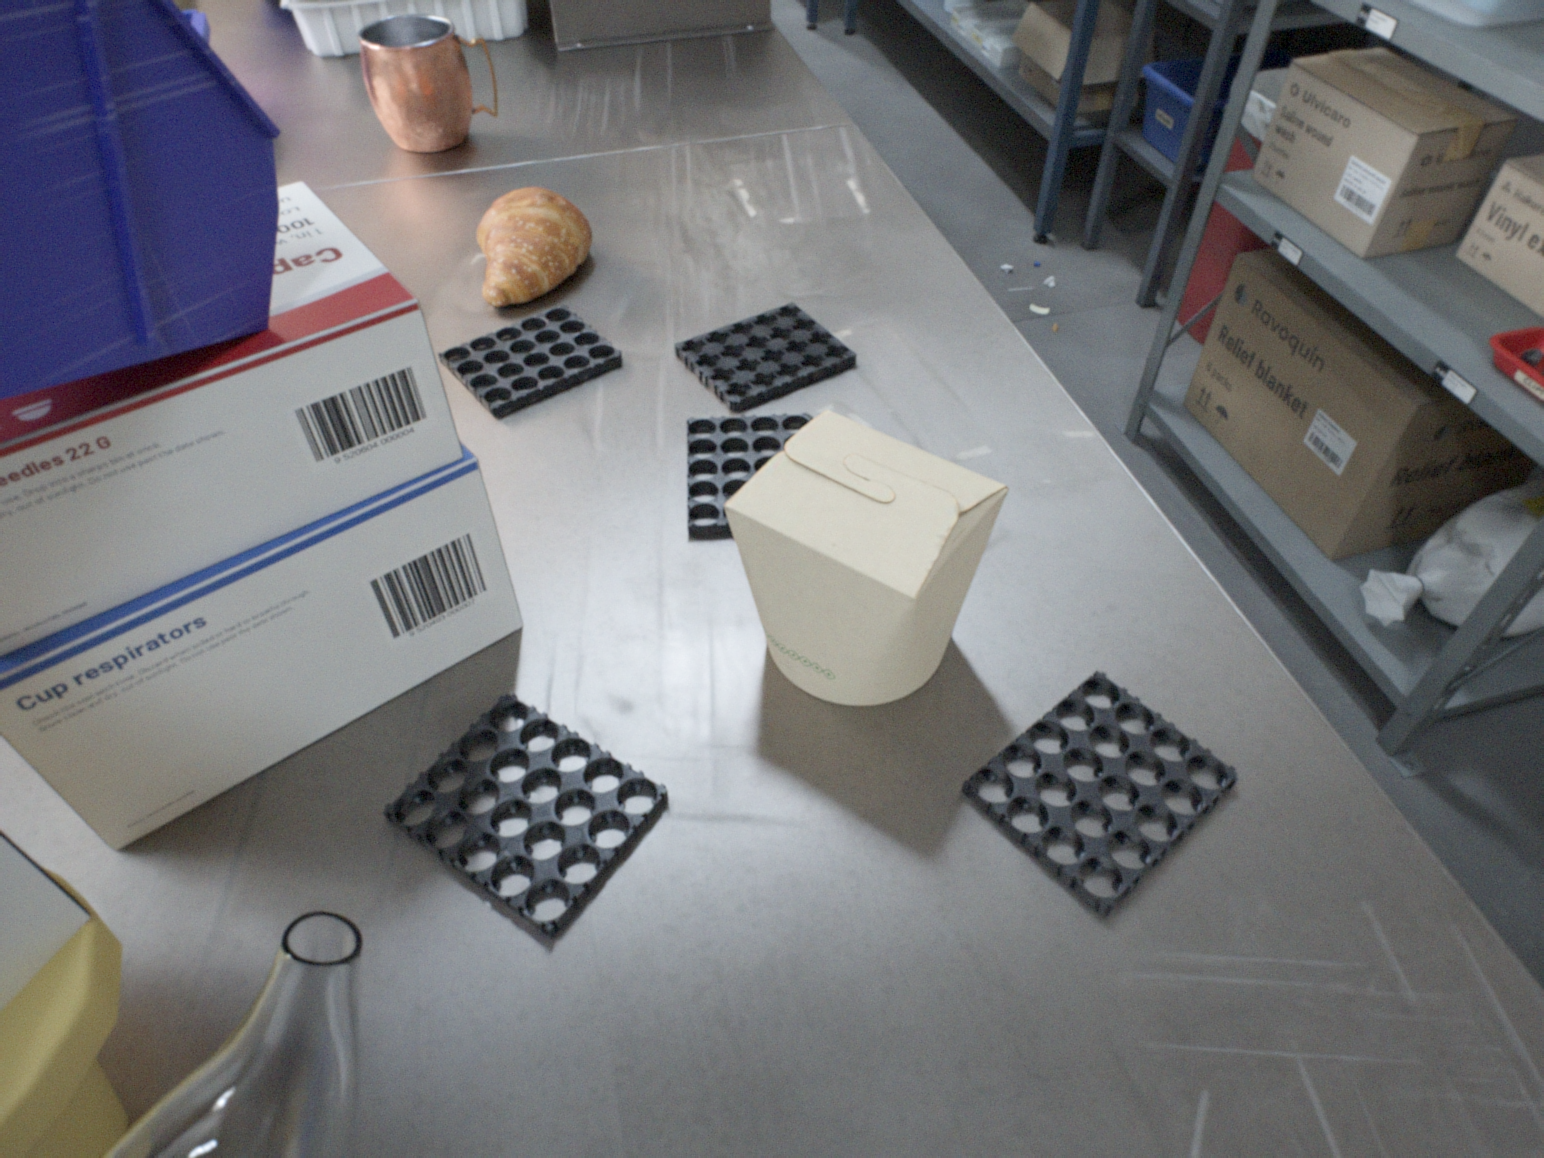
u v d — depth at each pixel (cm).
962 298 77.3
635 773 47.4
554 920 42.6
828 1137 37.5
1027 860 45.2
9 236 29.4
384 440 43.0
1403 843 45.7
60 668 38.9
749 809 47.0
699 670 52.6
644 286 78.6
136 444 36.7
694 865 45.1
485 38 114.6
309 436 40.8
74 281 31.5
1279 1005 40.8
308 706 48.0
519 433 66.2
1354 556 188.9
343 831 46.3
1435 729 176.5
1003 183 319.6
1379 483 174.5
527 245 75.6
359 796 47.5
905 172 325.1
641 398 68.7
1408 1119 37.9
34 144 29.2
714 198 88.6
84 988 28.5
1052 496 61.8
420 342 41.4
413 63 88.5
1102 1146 37.3
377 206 87.8
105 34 30.1
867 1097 38.5
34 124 29.1
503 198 79.6
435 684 52.0
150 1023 40.4
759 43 114.3
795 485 46.6
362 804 47.2
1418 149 153.8
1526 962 148.3
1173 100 245.0
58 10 28.8
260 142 36.0
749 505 46.4
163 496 38.5
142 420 36.4
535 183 90.7
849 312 76.0
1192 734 49.8
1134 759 48.7
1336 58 172.3
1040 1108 38.2
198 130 33.7
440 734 49.9
